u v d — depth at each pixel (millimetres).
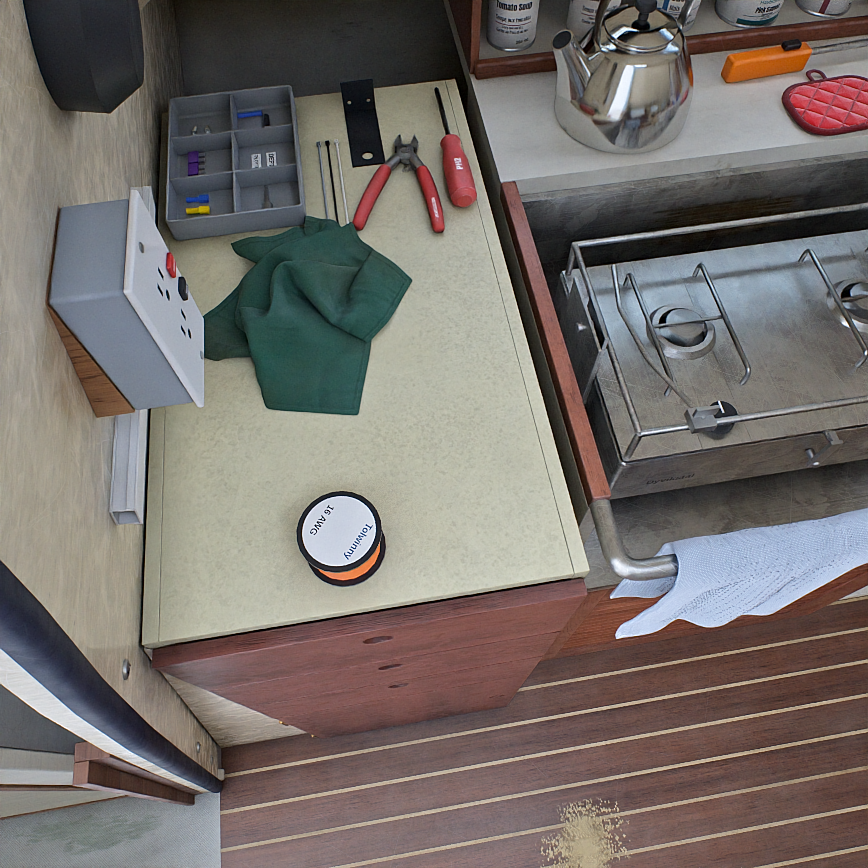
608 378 786
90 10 353
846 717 1356
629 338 812
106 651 447
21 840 1274
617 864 1246
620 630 737
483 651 752
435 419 654
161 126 854
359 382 673
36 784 828
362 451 639
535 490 619
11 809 1104
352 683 800
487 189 889
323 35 1217
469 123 948
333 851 1260
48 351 351
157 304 387
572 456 663
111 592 469
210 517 610
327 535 553
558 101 832
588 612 977
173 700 744
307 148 832
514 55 877
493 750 1336
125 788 703
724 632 1436
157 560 592
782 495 892
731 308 831
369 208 770
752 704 1370
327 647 603
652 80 756
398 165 816
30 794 930
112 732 472
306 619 573
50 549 340
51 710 403
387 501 615
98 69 369
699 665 1406
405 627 583
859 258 866
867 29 913
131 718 493
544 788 1304
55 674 340
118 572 495
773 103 860
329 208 785
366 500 567
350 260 741
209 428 652
